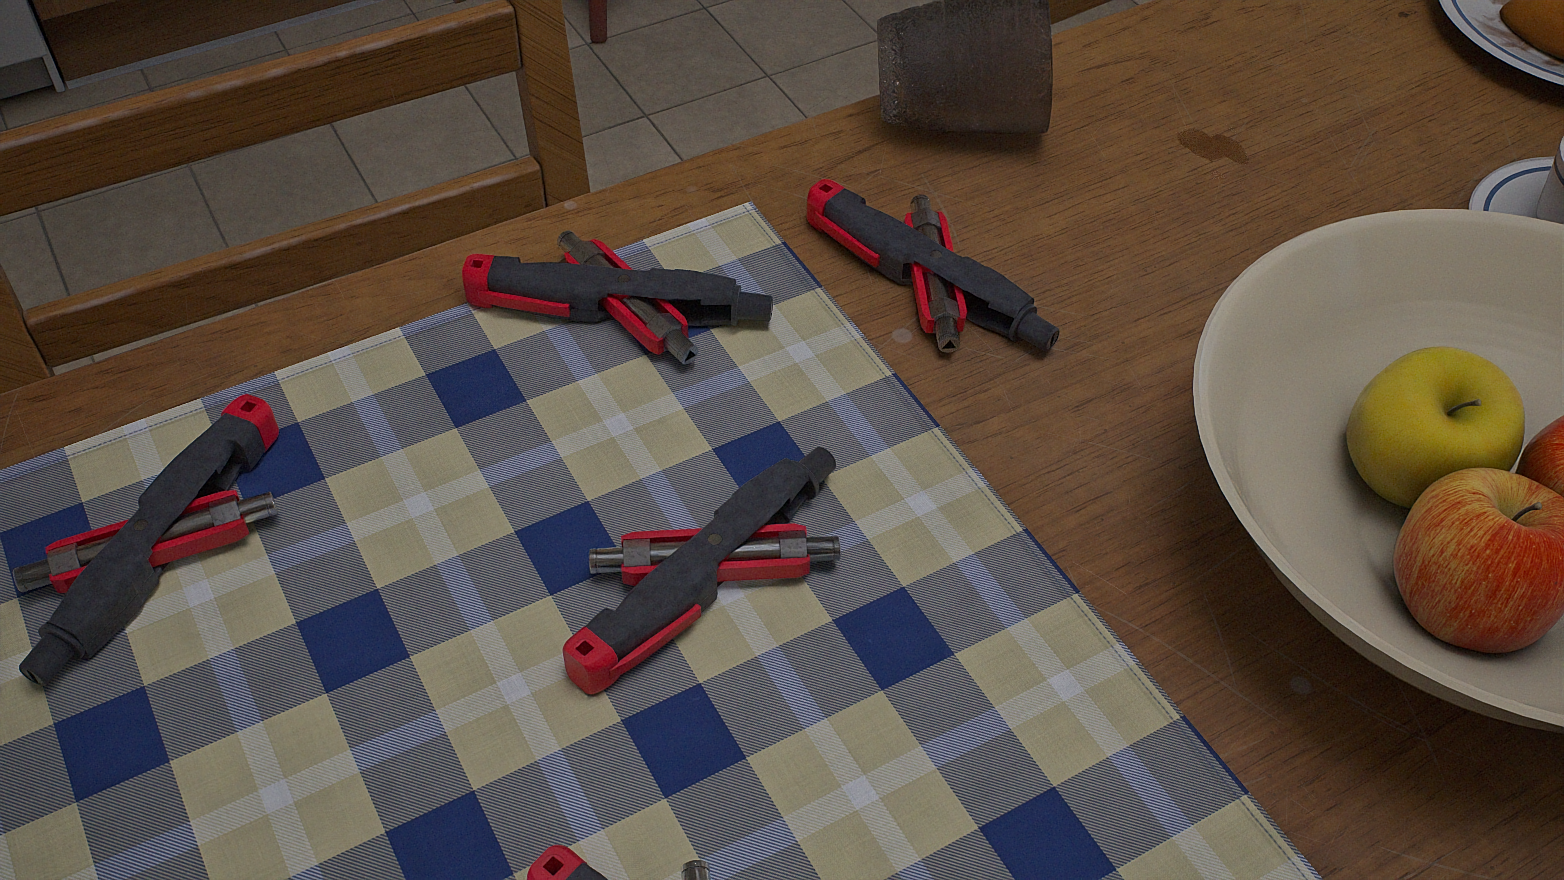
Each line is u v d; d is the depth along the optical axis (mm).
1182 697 666
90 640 662
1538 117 946
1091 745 649
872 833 621
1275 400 727
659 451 755
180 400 774
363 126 2141
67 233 1984
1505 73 977
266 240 1014
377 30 2296
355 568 705
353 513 726
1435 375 680
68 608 659
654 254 850
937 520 728
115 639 677
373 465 746
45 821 619
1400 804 633
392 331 808
